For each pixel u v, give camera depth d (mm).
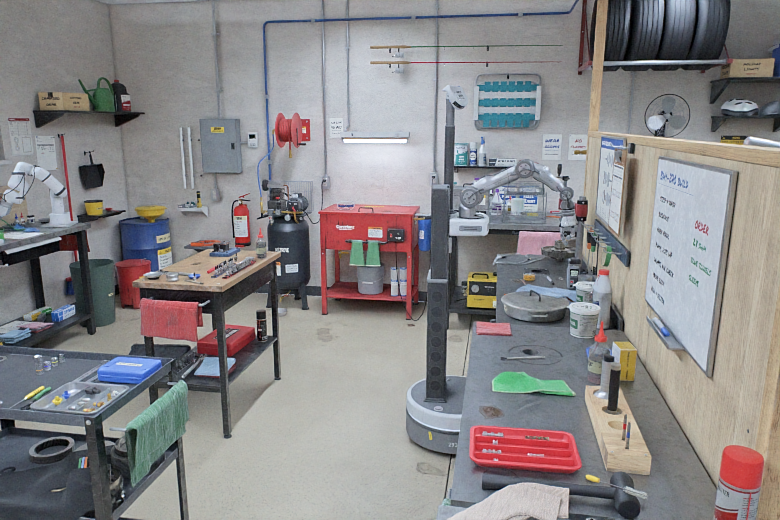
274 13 5428
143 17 5653
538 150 5274
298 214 5387
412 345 4629
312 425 3407
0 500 1876
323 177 5624
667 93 4992
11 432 2314
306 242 5446
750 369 1186
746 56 4831
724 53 4855
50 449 2211
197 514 2634
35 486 1965
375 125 5482
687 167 1586
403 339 4757
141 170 5994
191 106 5757
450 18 5170
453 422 3015
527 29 5079
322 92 5503
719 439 1330
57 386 1960
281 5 5402
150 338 3225
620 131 5120
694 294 1490
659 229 1832
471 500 1261
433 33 5221
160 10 5610
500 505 1221
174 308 3045
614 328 2373
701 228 1459
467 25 5157
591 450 1453
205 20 5554
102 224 5722
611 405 1546
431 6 5176
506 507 1215
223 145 5674
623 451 1364
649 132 5081
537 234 4581
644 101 5037
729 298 1306
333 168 5638
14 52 4609
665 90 4990
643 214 2099
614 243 2496
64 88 5152
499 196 5113
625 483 1243
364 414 3536
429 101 5350
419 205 5567
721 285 1336
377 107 5444
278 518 2608
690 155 1611
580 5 4967
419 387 3335
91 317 4817
